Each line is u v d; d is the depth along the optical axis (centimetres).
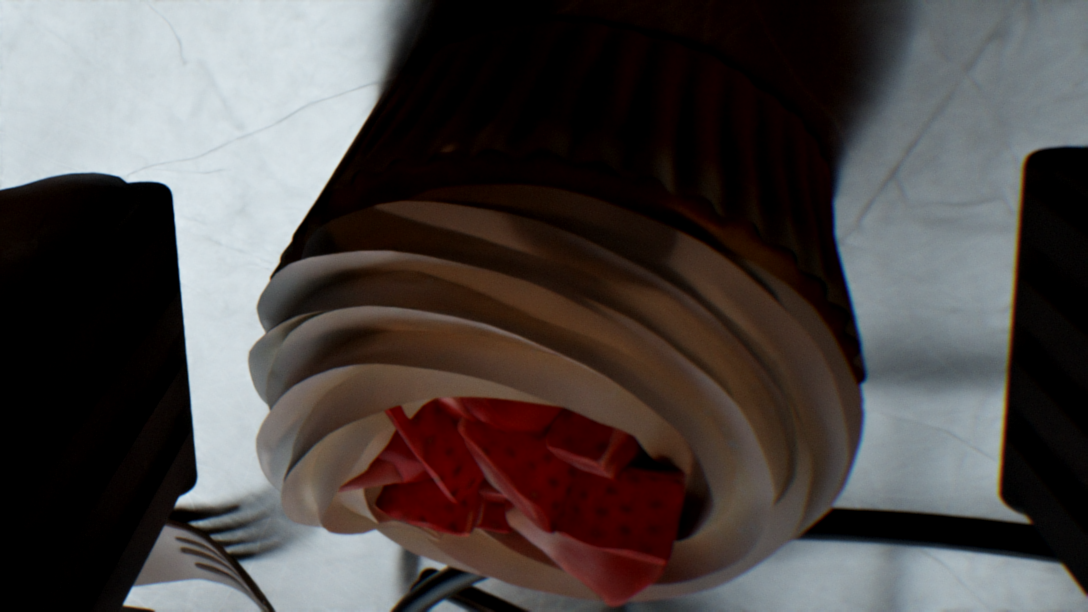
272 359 17.5
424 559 28.3
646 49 16.5
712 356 14.7
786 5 15.8
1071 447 7.3
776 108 16.6
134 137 21.6
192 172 21.8
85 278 7.7
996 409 19.4
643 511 15.0
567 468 15.5
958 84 15.8
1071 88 15.3
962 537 19.2
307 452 16.3
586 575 16.5
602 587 16.5
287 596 31.8
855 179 17.3
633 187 14.9
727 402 14.4
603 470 14.9
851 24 15.7
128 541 8.1
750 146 16.0
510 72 16.6
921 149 16.6
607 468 14.9
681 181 15.0
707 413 14.8
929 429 20.2
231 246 22.8
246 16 18.9
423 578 26.5
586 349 14.5
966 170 16.6
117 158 22.2
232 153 21.1
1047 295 7.6
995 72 15.5
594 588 16.6
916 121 16.4
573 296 14.4
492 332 14.8
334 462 16.5
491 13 17.4
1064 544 7.4
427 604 26.1
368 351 15.5
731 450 15.0
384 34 18.3
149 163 22.0
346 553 29.2
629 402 14.8
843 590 23.9
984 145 16.3
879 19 15.5
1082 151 7.6
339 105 19.5
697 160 15.2
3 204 8.5
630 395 14.8
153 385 8.9
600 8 16.8
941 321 18.5
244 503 29.2
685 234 14.4
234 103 20.3
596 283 14.6
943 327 18.6
